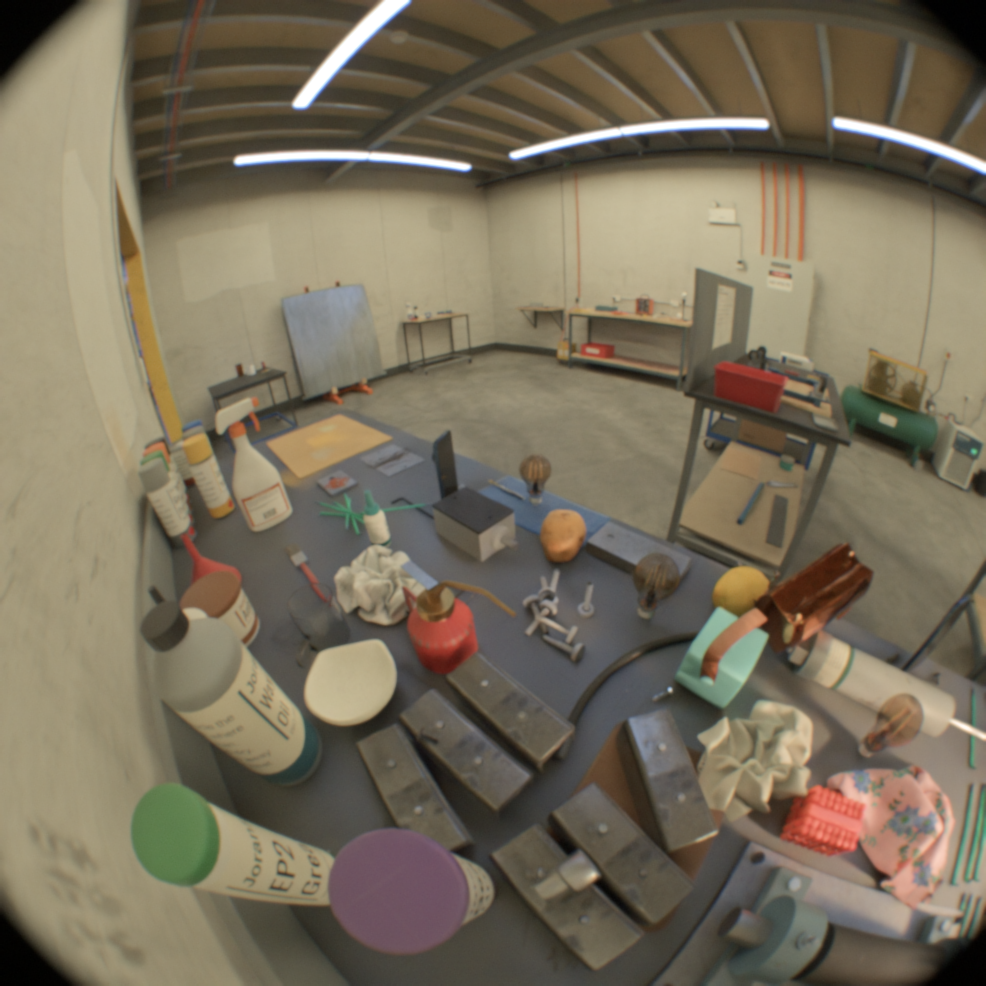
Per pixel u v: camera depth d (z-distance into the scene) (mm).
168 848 75
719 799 246
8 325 146
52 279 263
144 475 554
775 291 3153
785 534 1583
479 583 561
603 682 396
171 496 615
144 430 966
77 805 80
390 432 1116
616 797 281
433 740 303
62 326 323
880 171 1492
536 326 6090
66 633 184
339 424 1214
